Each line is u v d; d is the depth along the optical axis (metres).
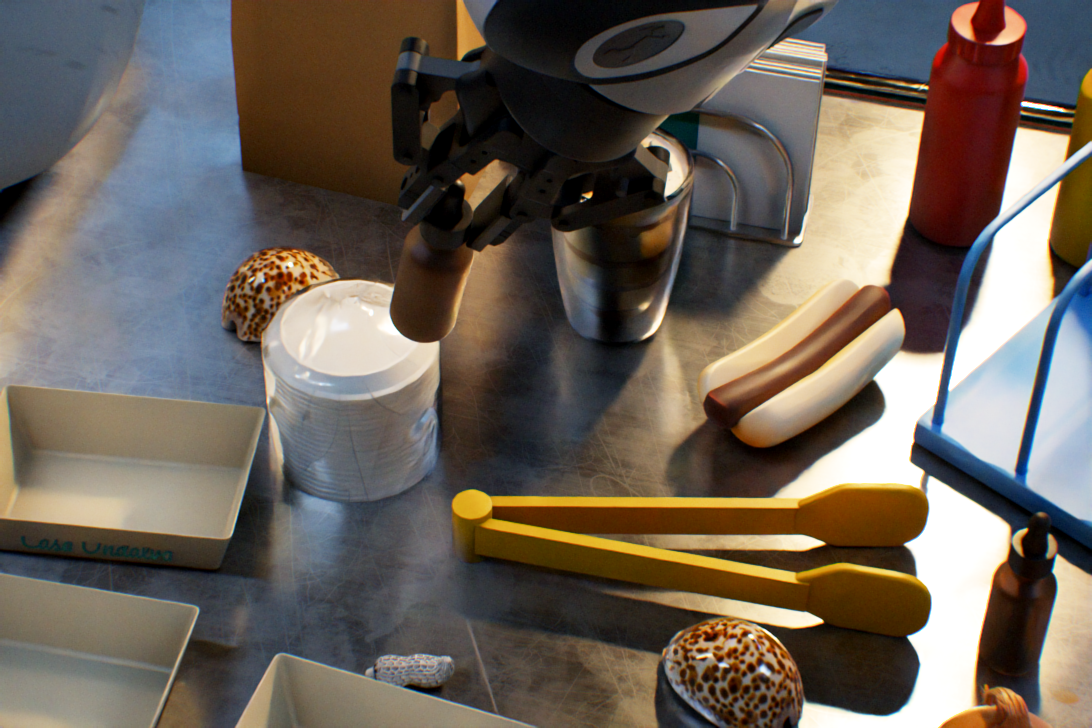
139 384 1.344
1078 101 1.382
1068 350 1.358
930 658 1.205
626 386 1.352
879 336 1.325
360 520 1.268
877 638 1.214
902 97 1.666
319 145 1.459
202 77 1.568
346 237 1.447
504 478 1.295
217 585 1.231
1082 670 1.201
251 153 1.482
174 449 1.292
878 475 1.303
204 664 1.191
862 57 3.185
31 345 1.367
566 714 1.172
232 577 1.235
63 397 1.284
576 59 0.765
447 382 1.351
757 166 1.426
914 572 1.249
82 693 1.174
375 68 1.404
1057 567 1.254
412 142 0.983
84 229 1.447
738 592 1.215
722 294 1.415
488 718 1.122
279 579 1.235
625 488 1.291
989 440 1.300
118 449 1.295
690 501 1.242
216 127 1.527
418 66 0.954
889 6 3.279
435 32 1.372
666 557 1.212
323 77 1.422
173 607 1.170
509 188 1.028
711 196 1.451
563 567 1.232
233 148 1.511
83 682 1.179
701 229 1.458
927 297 1.417
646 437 1.321
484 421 1.328
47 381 1.344
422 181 1.016
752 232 1.453
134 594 1.225
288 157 1.474
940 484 1.299
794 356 1.318
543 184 0.986
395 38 1.386
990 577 1.248
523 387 1.350
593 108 0.900
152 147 1.510
